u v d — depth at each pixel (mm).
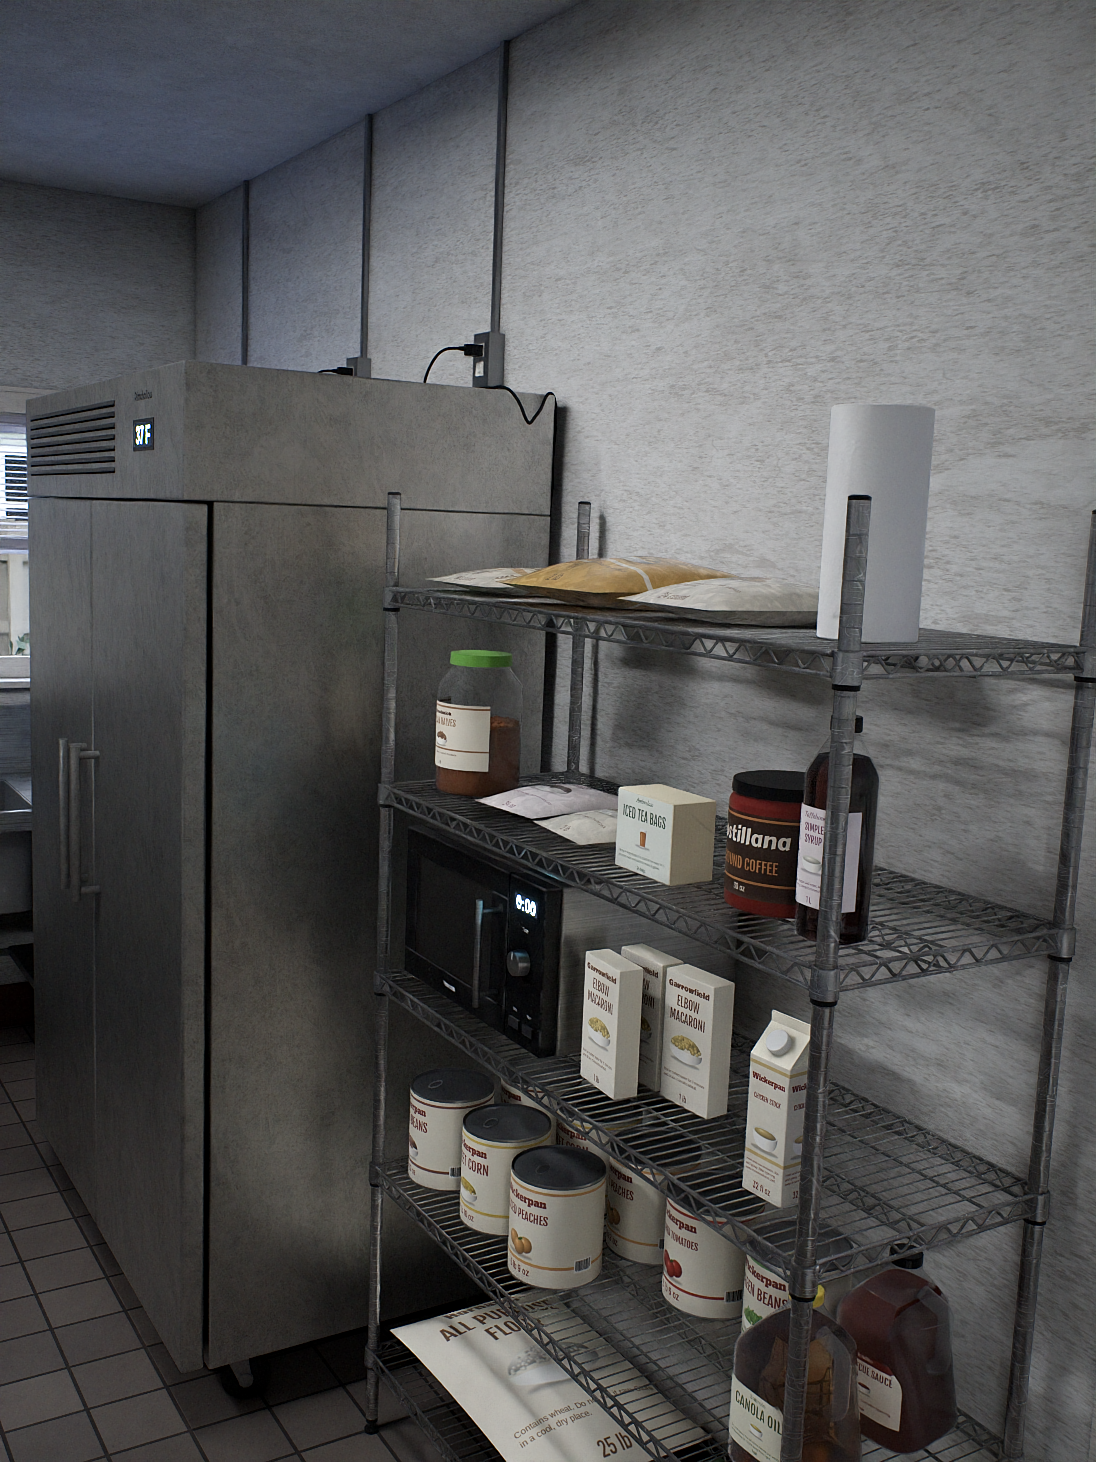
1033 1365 1948
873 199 2114
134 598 2779
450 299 3269
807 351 2250
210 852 2613
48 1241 3466
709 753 2510
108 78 3376
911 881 2106
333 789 2713
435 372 3348
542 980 2204
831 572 1711
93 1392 2884
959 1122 2045
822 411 2227
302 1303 2843
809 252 2237
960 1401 2066
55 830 3473
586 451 2808
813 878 1688
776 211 2299
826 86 2189
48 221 4571
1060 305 1838
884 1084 2172
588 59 2744
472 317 3183
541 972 2203
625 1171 2377
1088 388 1807
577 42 2774
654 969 2135
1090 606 1754
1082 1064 1858
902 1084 2139
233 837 2623
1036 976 1916
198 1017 2641
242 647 2578
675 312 2541
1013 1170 1964
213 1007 2651
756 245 2345
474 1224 2469
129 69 3300
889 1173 2171
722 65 2400
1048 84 1839
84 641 3141
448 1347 2654
